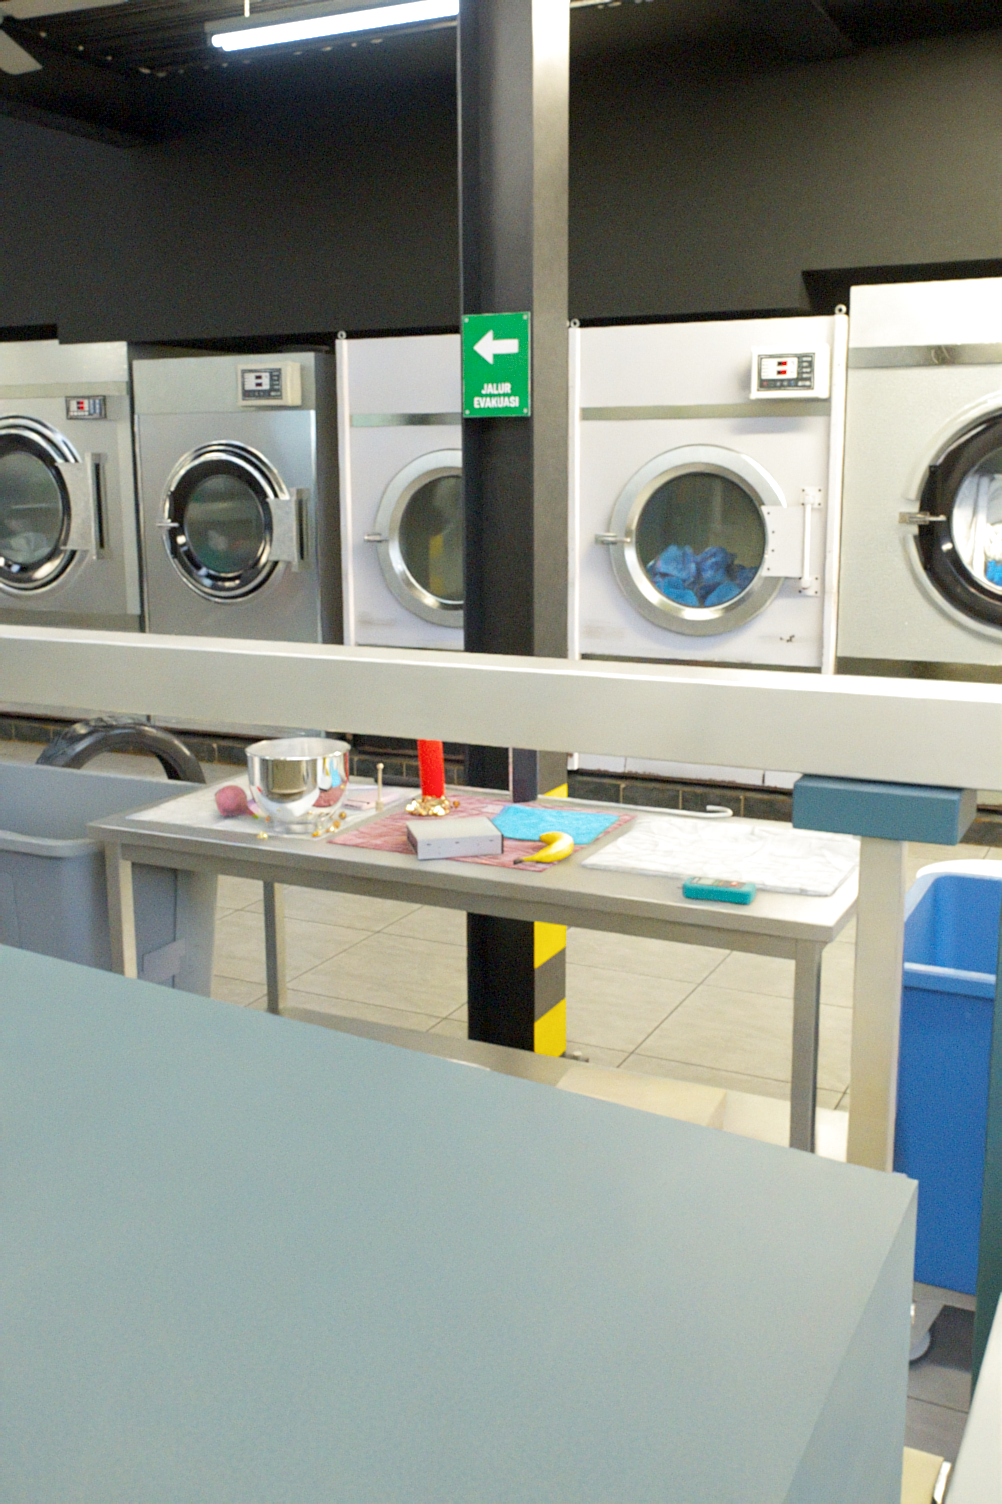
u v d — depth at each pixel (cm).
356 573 740.8
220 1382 26.8
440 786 337.6
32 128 786.4
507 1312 29.9
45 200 790.9
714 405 642.3
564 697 86.4
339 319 722.3
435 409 704.5
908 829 77.6
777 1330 30.6
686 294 642.1
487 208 351.8
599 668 87.2
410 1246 31.6
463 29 338.3
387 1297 29.9
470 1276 30.9
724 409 640.6
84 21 654.3
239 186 734.8
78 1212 31.2
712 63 619.8
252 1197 32.6
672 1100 304.0
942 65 579.8
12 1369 26.4
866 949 82.3
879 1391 34.4
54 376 809.5
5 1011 39.4
